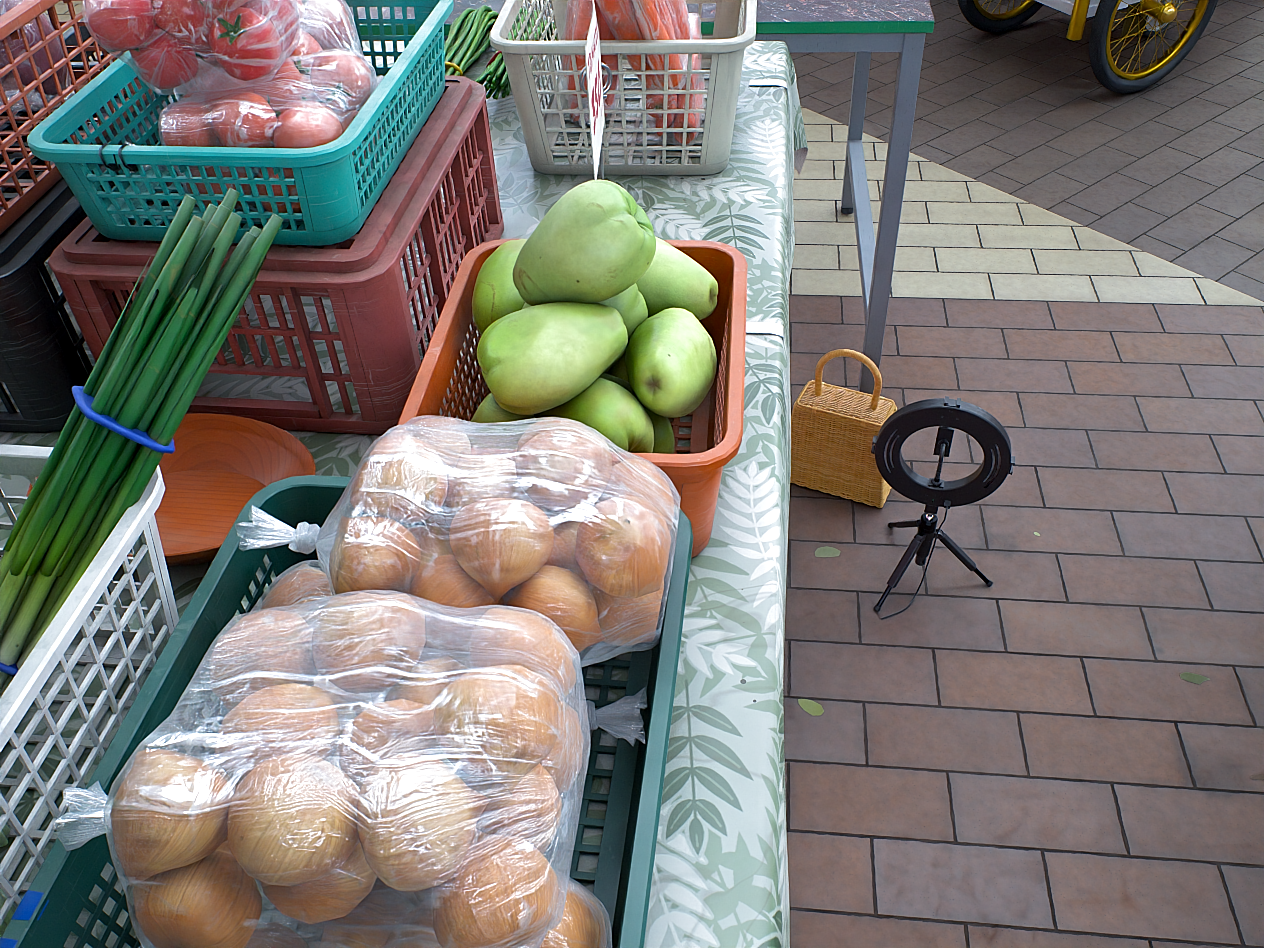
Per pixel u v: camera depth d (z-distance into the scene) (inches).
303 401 38.26
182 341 25.47
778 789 27.83
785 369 41.61
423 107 40.73
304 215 33.95
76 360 38.77
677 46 46.45
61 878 21.62
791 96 65.14
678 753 28.22
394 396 37.33
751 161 52.55
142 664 27.93
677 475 30.03
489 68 57.72
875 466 82.31
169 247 25.43
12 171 36.31
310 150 32.06
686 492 30.58
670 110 49.16
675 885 25.57
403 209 37.08
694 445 37.00
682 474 29.39
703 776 27.69
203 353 25.53
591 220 29.77
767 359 40.69
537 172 52.61
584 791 27.39
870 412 80.86
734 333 33.50
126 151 32.55
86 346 43.16
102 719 29.76
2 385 38.31
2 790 28.23
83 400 25.63
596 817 26.96
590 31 36.34
